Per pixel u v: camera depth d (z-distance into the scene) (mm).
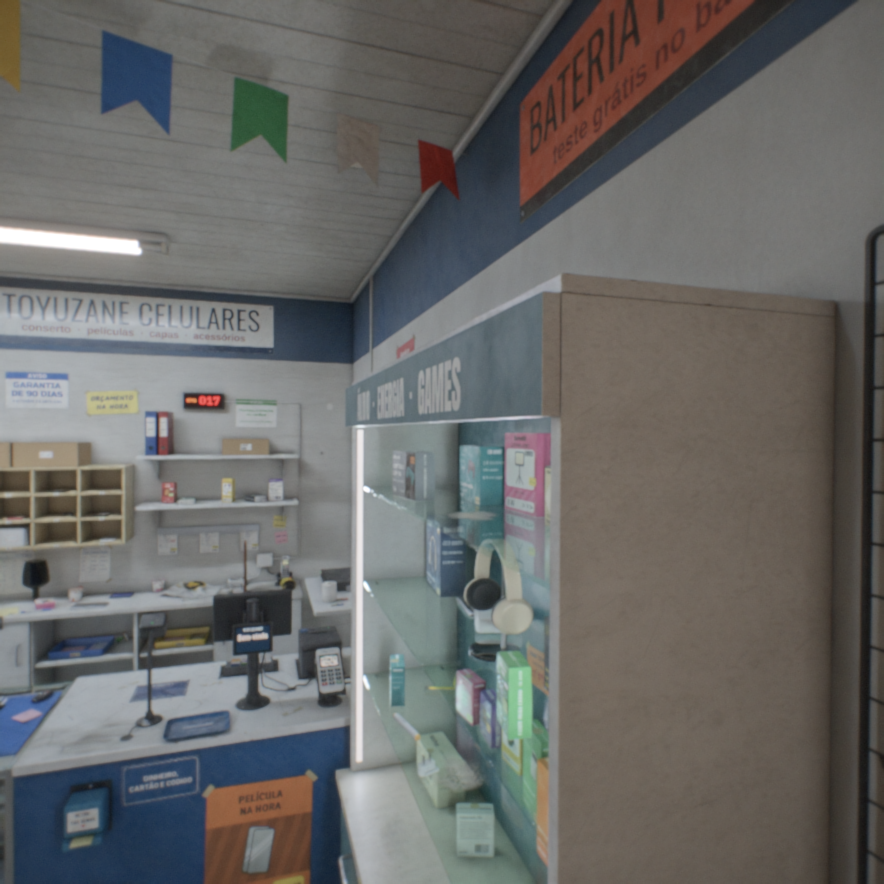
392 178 1941
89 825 1498
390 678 1483
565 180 1139
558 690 509
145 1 1147
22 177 1949
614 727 527
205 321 3438
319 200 2130
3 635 2842
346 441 3711
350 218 2308
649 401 534
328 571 3006
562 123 1150
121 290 3301
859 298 583
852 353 590
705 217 784
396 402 1029
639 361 530
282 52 1299
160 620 1798
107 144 1721
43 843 1531
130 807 1595
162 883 1623
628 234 948
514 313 554
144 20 1200
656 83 878
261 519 3554
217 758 1664
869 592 550
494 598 1167
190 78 1397
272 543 3576
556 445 512
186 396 3379
